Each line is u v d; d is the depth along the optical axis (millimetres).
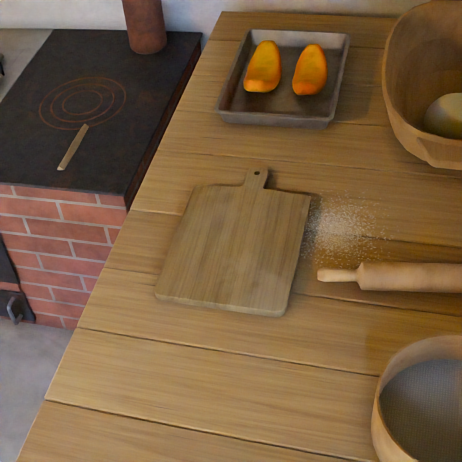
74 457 1228
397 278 1324
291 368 1282
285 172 1623
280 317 1360
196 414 1250
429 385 1185
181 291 1413
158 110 2051
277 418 1221
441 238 1429
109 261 1520
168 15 2302
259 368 1292
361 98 1765
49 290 2281
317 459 1161
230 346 1333
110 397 1298
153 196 1633
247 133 1734
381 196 1531
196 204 1569
